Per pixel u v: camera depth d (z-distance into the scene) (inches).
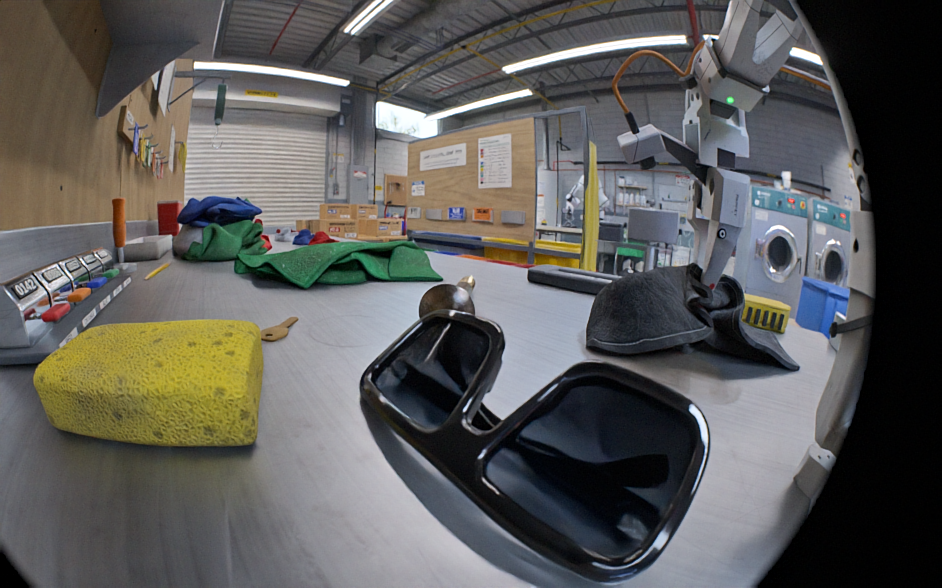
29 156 5.40
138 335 4.19
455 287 8.09
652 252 36.60
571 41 110.42
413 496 3.10
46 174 7.35
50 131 6.84
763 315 5.58
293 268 14.28
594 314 7.71
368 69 173.65
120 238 15.67
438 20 99.28
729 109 3.80
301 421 4.58
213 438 3.42
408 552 2.24
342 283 14.83
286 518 2.58
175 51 15.15
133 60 13.15
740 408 2.74
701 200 5.90
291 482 3.20
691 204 6.36
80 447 2.32
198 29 14.33
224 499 2.64
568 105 169.00
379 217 217.36
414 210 121.61
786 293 39.42
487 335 4.60
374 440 4.24
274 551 2.06
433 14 97.18
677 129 108.84
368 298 12.50
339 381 6.02
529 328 9.02
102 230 16.00
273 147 162.70
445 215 107.89
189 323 5.05
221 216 25.00
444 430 3.49
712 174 4.72
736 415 2.64
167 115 44.76
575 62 128.11
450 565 2.03
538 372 6.21
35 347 3.72
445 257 25.39
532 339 8.13
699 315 5.67
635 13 56.31
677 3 44.35
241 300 11.49
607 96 143.09
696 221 6.22
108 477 2.13
